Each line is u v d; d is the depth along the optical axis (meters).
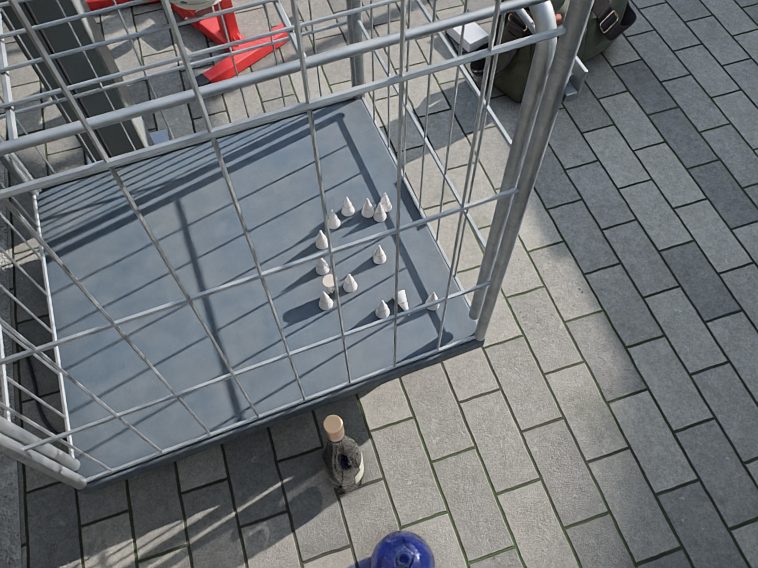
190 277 1.317
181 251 1.349
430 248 1.340
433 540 1.220
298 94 1.810
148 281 1.314
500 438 1.314
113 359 1.230
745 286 1.477
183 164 1.466
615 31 1.747
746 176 1.634
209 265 1.330
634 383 1.366
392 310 1.270
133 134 1.522
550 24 0.646
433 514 1.243
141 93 1.824
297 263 0.775
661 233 1.554
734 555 1.196
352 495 1.264
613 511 1.239
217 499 1.265
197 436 1.152
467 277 1.504
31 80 1.859
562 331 1.430
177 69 1.306
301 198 1.411
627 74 1.822
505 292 1.482
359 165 1.454
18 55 1.913
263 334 1.249
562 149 1.690
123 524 1.246
